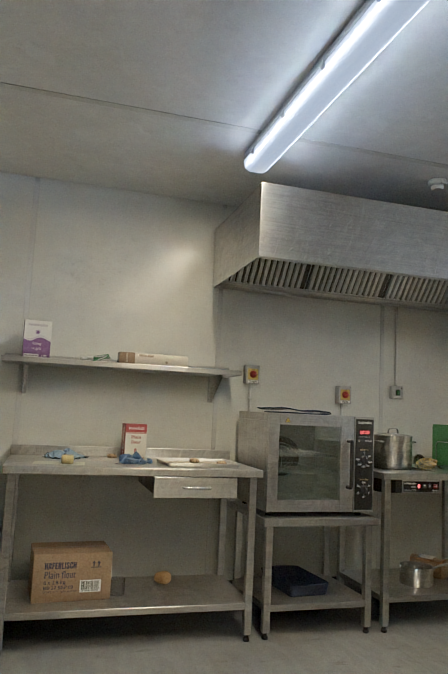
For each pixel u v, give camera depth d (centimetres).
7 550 289.7
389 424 428.6
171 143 318.2
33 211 372.2
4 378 358.4
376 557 415.5
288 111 265.5
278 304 413.2
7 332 361.4
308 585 340.9
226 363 398.5
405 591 355.9
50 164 353.8
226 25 218.4
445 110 270.9
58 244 374.9
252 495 327.0
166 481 312.0
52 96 275.0
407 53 230.0
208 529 384.1
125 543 369.0
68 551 315.7
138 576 361.2
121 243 386.3
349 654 308.5
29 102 281.5
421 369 440.4
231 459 393.2
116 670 277.0
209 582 355.7
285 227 319.0
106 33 226.4
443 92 256.1
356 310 429.9
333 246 326.0
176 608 310.0
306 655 304.7
